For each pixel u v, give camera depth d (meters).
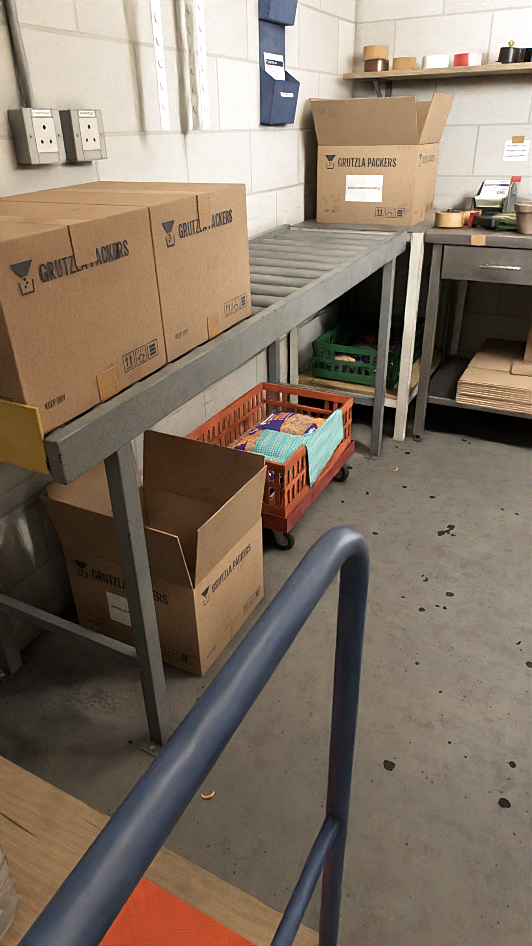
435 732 1.387
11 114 1.267
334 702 0.593
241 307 1.379
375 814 1.225
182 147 1.800
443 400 2.572
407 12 2.582
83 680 1.540
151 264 1.068
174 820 0.271
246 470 1.648
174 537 1.302
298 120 2.402
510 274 2.195
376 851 1.162
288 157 2.391
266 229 2.352
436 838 1.181
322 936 0.804
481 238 2.174
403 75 2.464
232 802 1.253
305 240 2.265
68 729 1.415
